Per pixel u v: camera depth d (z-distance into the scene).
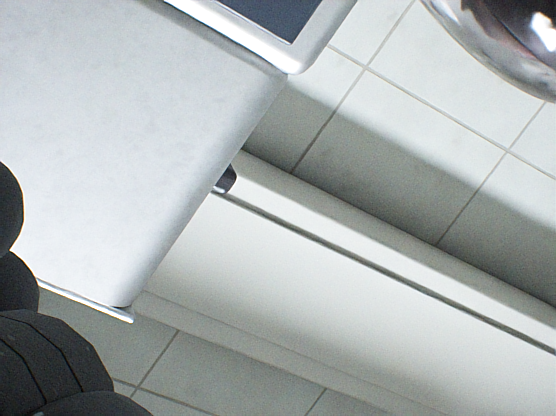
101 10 0.446
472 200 1.006
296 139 0.923
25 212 0.476
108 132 0.470
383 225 0.969
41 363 0.078
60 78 0.454
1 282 0.134
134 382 0.987
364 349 0.968
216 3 0.455
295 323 0.933
